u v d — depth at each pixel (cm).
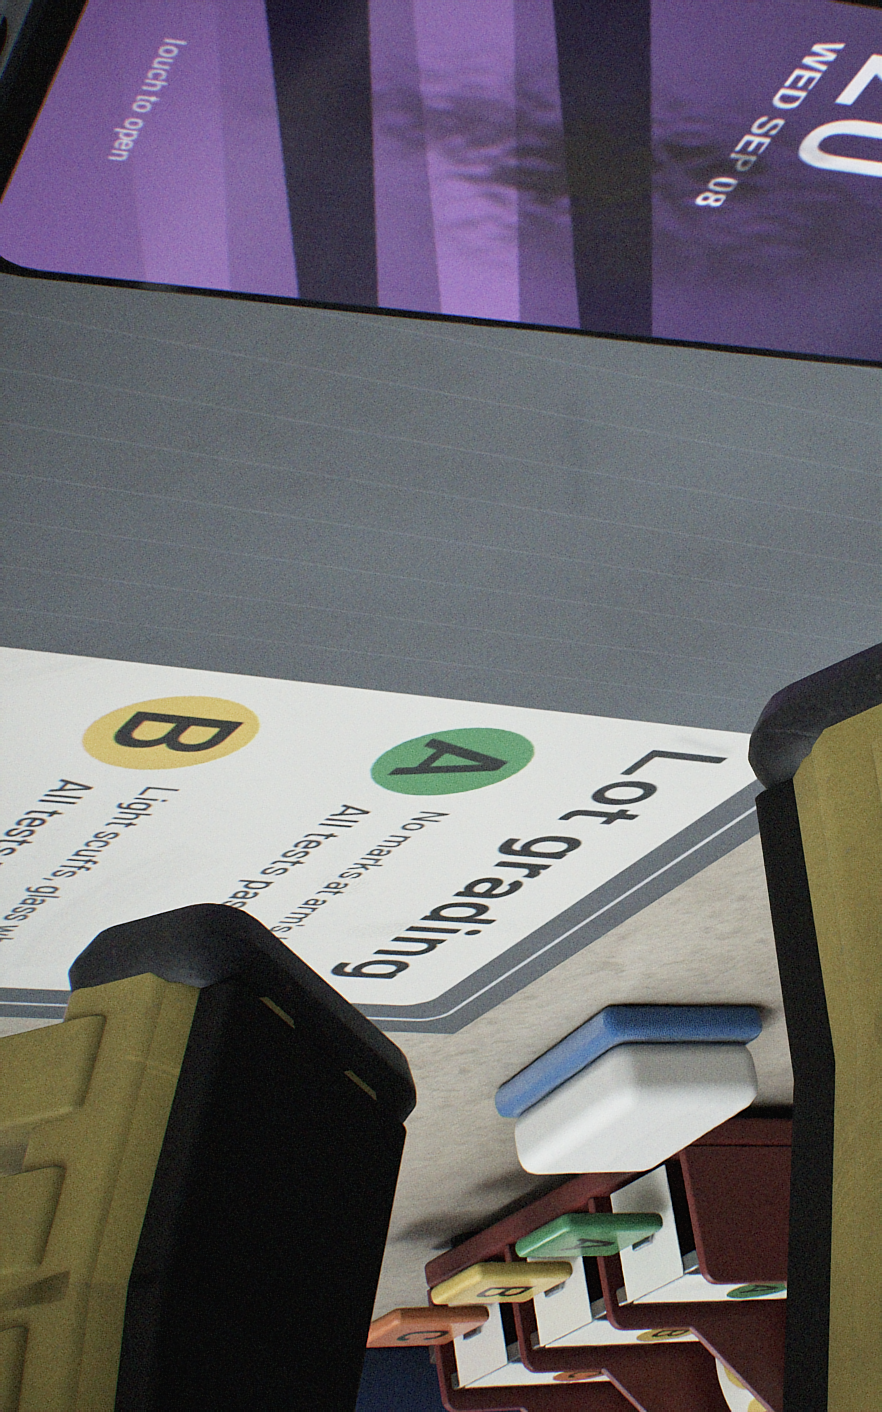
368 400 39.8
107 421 39.1
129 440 39.7
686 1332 81.1
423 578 45.0
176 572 43.4
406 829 54.3
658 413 41.5
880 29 32.6
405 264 35.3
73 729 47.8
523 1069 70.7
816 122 34.0
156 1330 16.4
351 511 42.6
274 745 49.8
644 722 51.7
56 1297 16.7
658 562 45.9
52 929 55.8
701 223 35.6
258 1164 17.6
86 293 36.2
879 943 15.2
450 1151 76.2
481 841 55.6
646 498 43.9
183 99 31.6
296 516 42.5
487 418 40.8
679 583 46.7
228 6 30.3
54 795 50.1
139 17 30.2
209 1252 17.0
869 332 38.6
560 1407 85.5
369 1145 18.6
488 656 48.0
